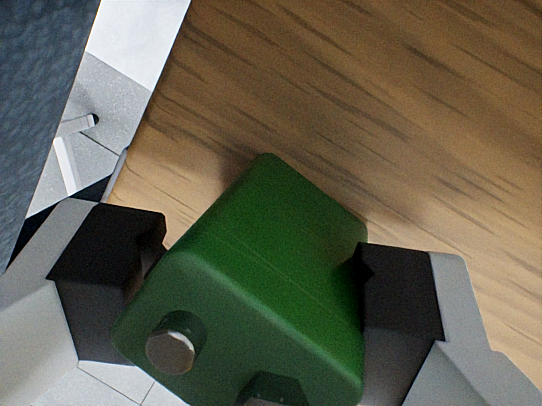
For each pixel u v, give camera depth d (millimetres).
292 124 87
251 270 53
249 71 85
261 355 51
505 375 53
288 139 88
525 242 85
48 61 181
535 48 75
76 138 1029
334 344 52
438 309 59
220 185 94
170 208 99
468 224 86
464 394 53
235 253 54
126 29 720
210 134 91
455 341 56
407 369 61
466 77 78
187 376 54
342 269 68
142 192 99
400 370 61
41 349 62
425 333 56
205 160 93
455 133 82
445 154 83
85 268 60
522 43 75
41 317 59
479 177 83
